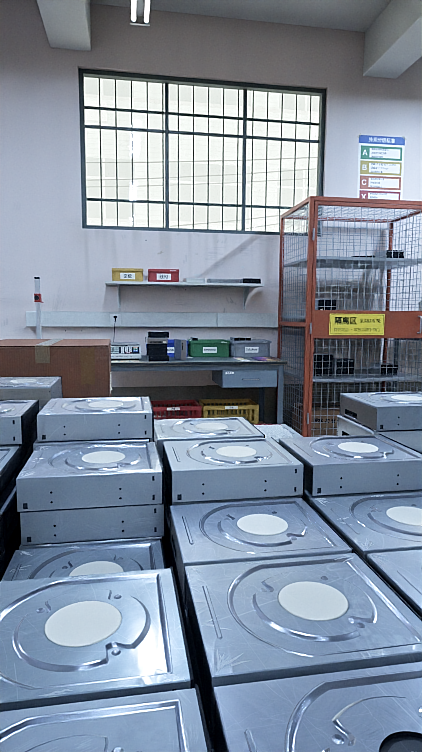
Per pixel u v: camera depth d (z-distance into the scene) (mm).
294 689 310
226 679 323
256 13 3887
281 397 3729
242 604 405
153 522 614
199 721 285
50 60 3777
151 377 4189
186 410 3863
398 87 4232
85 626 370
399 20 3603
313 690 309
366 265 3974
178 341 3696
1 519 570
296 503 620
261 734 277
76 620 377
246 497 629
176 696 304
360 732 278
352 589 424
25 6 3706
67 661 333
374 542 513
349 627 372
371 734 277
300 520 566
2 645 353
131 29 3842
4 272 3904
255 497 631
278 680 318
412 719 287
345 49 4123
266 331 4302
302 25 4043
